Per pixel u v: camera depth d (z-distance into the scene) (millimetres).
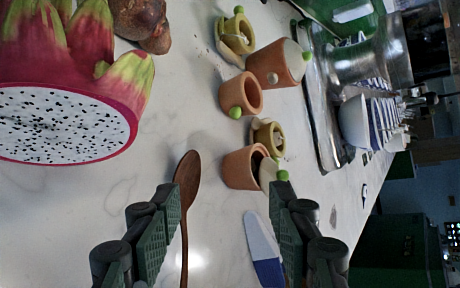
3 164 193
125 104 159
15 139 170
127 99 160
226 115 421
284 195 174
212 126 390
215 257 354
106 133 181
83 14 159
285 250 149
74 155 198
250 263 414
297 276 131
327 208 734
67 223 220
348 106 737
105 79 150
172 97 335
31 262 197
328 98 718
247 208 430
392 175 5028
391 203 6194
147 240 134
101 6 166
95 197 242
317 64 697
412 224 4403
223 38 418
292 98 649
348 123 738
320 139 712
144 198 282
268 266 405
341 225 814
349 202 925
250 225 410
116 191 258
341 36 1180
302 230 139
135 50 161
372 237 4248
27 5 136
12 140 171
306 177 646
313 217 156
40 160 197
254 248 411
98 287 105
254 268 421
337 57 745
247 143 458
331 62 745
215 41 416
